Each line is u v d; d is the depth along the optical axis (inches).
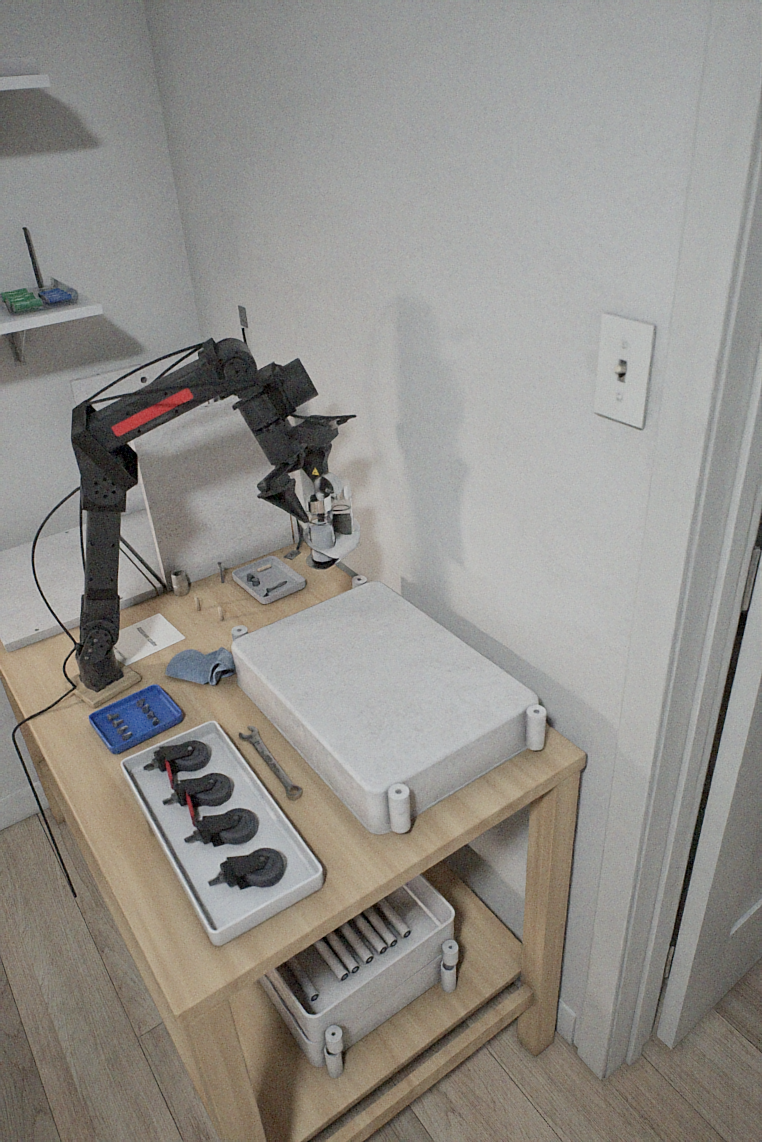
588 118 33.18
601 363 36.61
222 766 47.31
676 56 29.30
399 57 40.93
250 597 62.51
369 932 57.14
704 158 29.29
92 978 69.00
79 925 73.40
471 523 49.71
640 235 33.06
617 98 31.80
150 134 65.36
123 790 46.39
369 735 44.49
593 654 44.52
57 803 82.27
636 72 30.78
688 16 28.47
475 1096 59.44
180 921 39.02
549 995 58.10
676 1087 59.17
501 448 44.91
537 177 36.37
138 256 68.62
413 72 40.49
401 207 44.84
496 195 38.76
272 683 48.72
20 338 63.13
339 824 43.42
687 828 49.18
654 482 36.31
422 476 52.37
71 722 51.56
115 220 66.45
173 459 59.61
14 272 63.77
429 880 65.16
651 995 56.71
